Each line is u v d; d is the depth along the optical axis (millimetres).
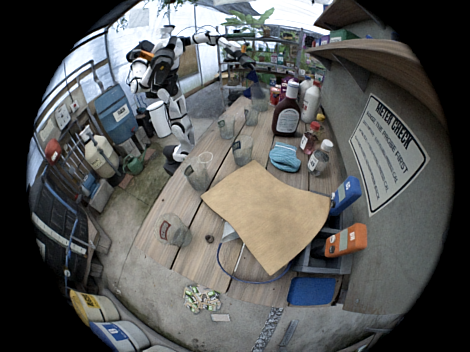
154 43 377
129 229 1092
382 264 112
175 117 941
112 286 629
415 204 77
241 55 643
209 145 520
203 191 395
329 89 576
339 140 459
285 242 236
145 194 1368
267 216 263
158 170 1588
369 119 243
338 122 474
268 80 3042
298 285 205
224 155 483
